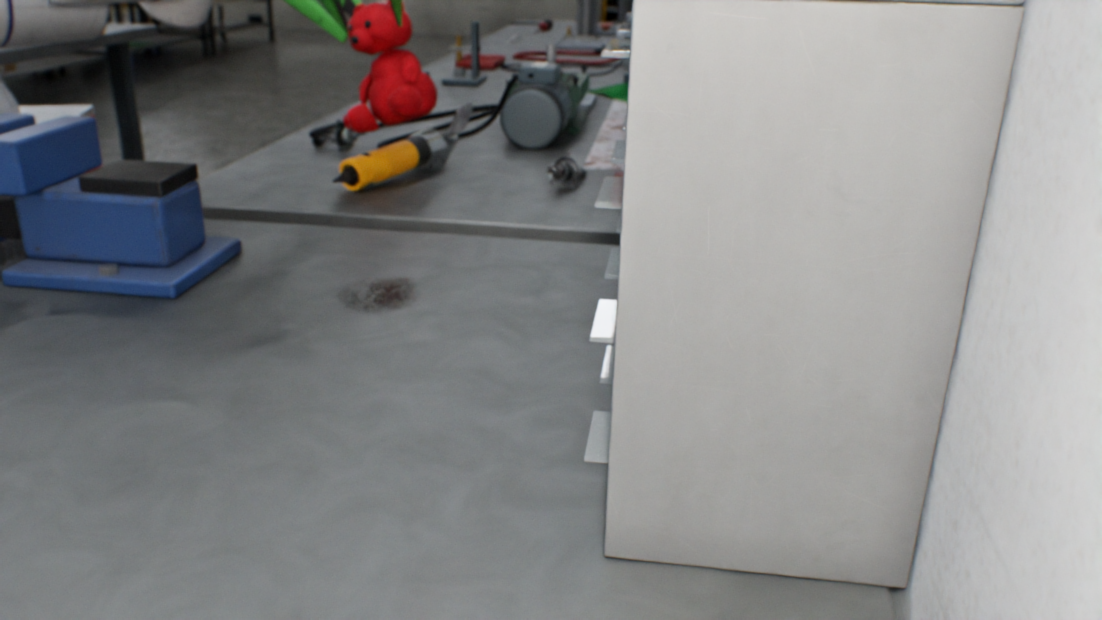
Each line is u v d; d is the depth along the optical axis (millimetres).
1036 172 361
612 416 475
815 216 422
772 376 454
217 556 501
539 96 1405
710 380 460
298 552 506
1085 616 295
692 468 479
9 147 814
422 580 487
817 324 441
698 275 441
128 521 529
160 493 555
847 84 399
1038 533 335
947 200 411
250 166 1306
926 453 458
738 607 472
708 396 463
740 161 418
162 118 6183
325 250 976
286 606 466
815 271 432
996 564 372
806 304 438
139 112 6359
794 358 449
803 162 414
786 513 481
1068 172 332
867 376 447
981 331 410
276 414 648
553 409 663
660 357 459
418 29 11415
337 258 953
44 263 874
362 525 530
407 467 588
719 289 442
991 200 409
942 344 436
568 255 978
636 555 504
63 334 764
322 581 484
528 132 1428
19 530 519
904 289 429
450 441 619
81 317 798
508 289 882
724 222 429
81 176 846
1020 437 358
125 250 861
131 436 616
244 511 540
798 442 465
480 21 11275
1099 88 312
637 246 439
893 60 393
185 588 477
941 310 430
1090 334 306
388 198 1168
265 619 457
